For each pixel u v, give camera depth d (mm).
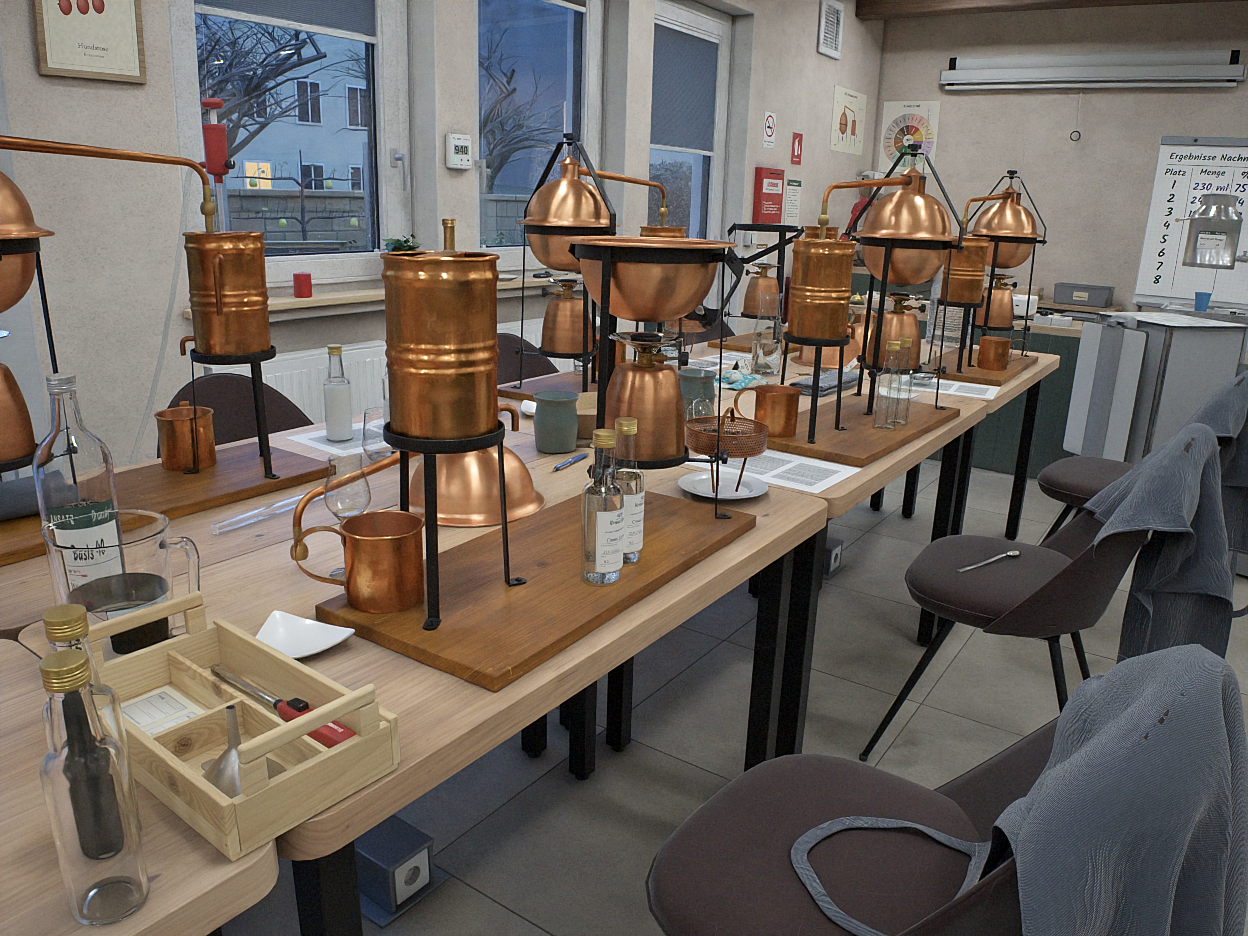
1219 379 3615
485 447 1029
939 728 2257
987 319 3083
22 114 2130
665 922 1035
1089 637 2766
